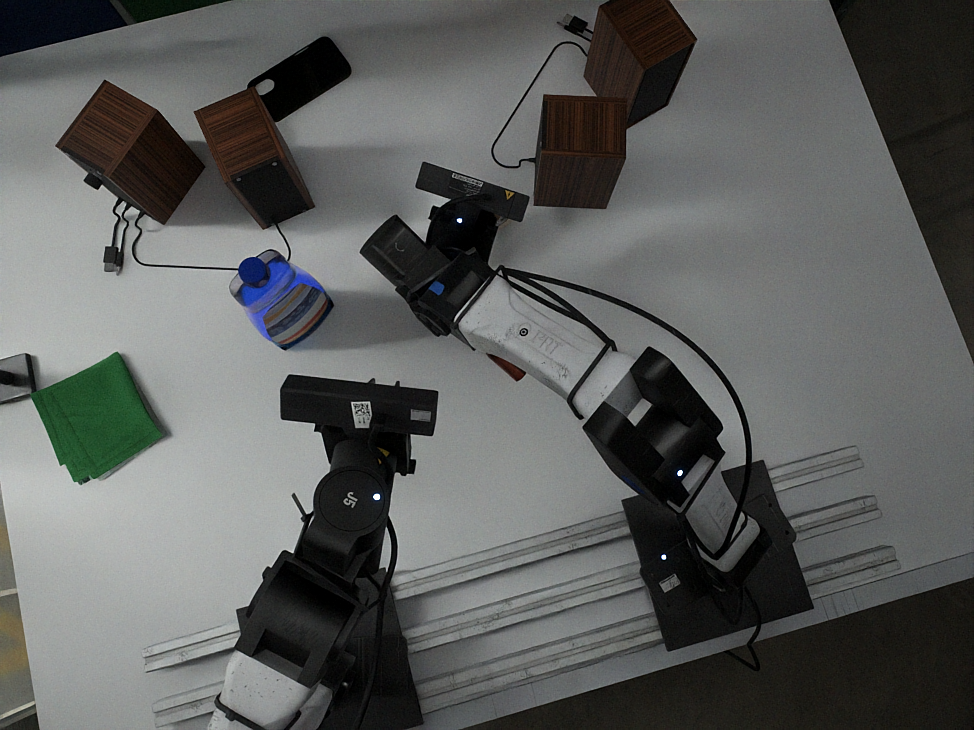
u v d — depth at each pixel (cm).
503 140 113.7
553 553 100.0
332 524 56.2
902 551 103.0
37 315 108.9
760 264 110.3
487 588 102.1
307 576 62.9
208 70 115.8
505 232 111.1
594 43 105.9
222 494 104.4
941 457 105.3
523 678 97.2
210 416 106.3
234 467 105.0
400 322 108.7
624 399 66.5
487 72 115.7
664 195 112.2
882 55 206.8
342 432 66.5
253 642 58.1
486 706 99.7
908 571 102.9
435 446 105.5
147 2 153.4
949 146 202.0
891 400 106.7
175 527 103.6
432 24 117.2
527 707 99.7
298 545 59.0
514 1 117.9
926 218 198.4
